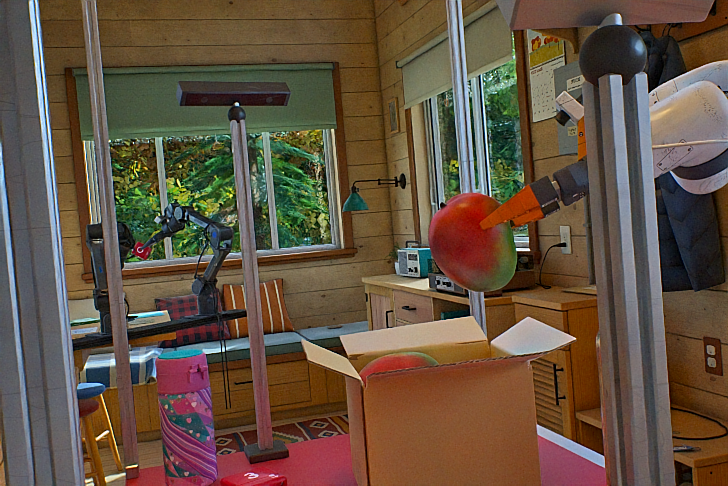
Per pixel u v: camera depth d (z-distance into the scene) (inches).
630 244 12.52
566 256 125.30
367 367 38.96
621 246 12.48
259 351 45.66
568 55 119.55
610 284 12.98
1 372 8.69
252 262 45.34
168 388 40.57
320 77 201.94
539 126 129.83
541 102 127.93
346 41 205.10
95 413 164.55
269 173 203.67
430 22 171.07
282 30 200.06
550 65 124.22
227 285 195.84
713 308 94.08
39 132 8.79
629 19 12.77
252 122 196.70
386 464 35.04
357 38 205.98
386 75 202.87
